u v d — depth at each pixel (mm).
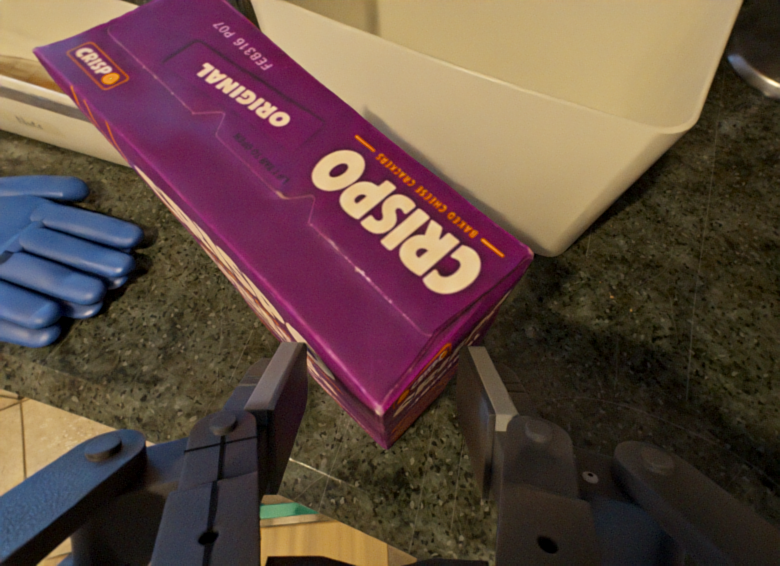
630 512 78
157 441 307
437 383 168
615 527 79
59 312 317
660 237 363
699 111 219
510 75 396
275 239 118
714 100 424
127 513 78
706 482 77
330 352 104
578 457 88
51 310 314
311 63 284
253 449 80
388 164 129
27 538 64
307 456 291
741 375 316
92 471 75
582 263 353
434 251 116
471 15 371
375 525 283
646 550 78
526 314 334
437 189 125
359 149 131
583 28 342
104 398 312
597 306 337
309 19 255
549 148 252
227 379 313
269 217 121
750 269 350
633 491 77
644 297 340
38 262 328
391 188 125
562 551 56
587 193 269
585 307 336
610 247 359
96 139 361
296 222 120
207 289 342
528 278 347
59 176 361
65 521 68
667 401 308
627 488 79
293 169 127
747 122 412
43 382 319
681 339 326
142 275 347
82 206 374
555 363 318
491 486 97
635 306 337
